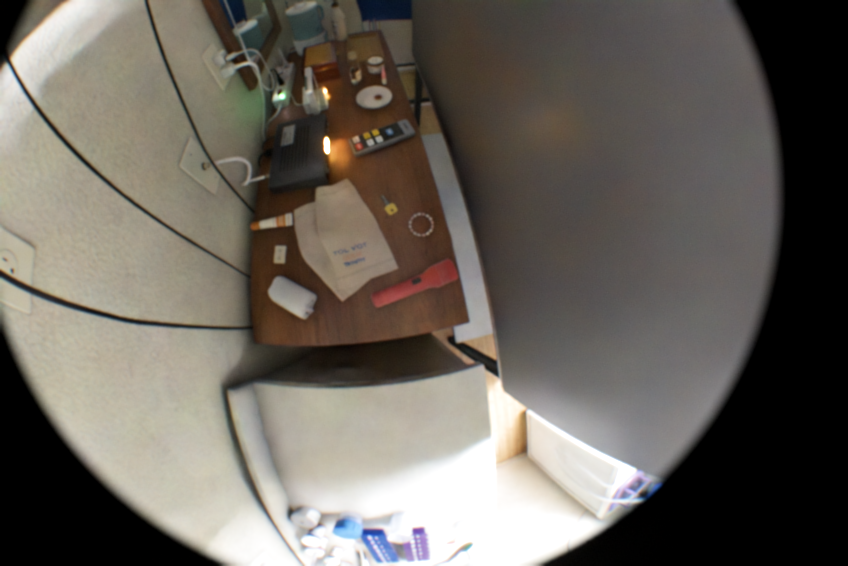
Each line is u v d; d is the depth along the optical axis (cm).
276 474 19.2
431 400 28.9
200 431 14.9
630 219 12.2
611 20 8.9
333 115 66.2
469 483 17.4
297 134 58.1
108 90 14.0
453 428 25.4
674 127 6.5
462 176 59.3
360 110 66.1
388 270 44.2
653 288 8.7
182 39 28.2
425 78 79.7
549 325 24.0
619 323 11.8
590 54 13.1
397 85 70.7
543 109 23.0
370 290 43.1
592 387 12.4
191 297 27.9
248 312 43.1
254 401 28.2
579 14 12.1
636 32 7.1
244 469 16.0
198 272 31.5
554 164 23.0
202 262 33.2
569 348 18.7
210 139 40.6
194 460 9.4
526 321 30.5
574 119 18.1
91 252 11.4
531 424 64.1
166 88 26.5
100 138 13.9
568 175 20.7
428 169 54.8
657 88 7.2
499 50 28.9
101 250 13.1
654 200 9.4
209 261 35.3
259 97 66.0
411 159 56.5
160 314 20.1
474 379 29.9
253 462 17.3
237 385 27.6
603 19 9.7
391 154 57.6
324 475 20.6
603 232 15.7
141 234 20.7
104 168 14.8
